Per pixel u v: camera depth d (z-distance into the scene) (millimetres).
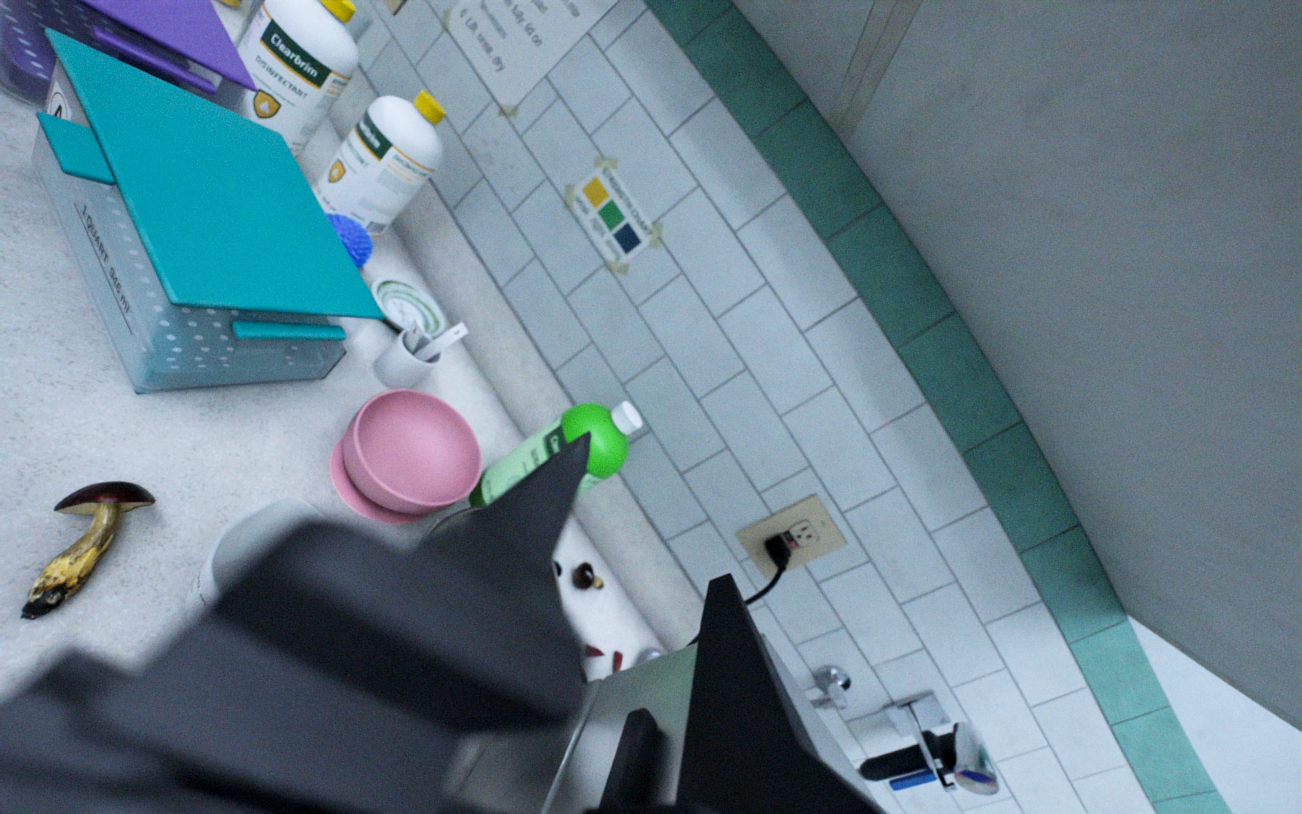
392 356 360
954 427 389
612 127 441
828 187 388
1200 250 149
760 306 426
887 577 431
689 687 196
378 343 397
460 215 516
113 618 152
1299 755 333
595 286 477
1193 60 118
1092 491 321
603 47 428
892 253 381
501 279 513
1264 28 101
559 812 165
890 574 429
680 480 485
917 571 420
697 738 104
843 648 458
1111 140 160
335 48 331
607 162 447
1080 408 283
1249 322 145
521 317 513
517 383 517
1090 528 353
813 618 463
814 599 459
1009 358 337
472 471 358
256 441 249
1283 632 201
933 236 338
